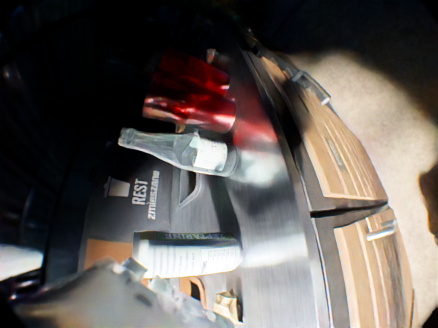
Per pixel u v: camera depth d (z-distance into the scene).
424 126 0.441
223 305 0.148
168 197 0.639
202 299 0.236
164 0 1.631
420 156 0.455
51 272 1.117
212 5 1.790
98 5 1.254
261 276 0.148
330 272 0.114
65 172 1.762
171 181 0.682
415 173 0.470
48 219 1.435
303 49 1.257
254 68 0.281
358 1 0.700
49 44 0.870
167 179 0.677
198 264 0.149
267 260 0.148
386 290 0.141
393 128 0.591
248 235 0.185
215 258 0.159
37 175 1.218
